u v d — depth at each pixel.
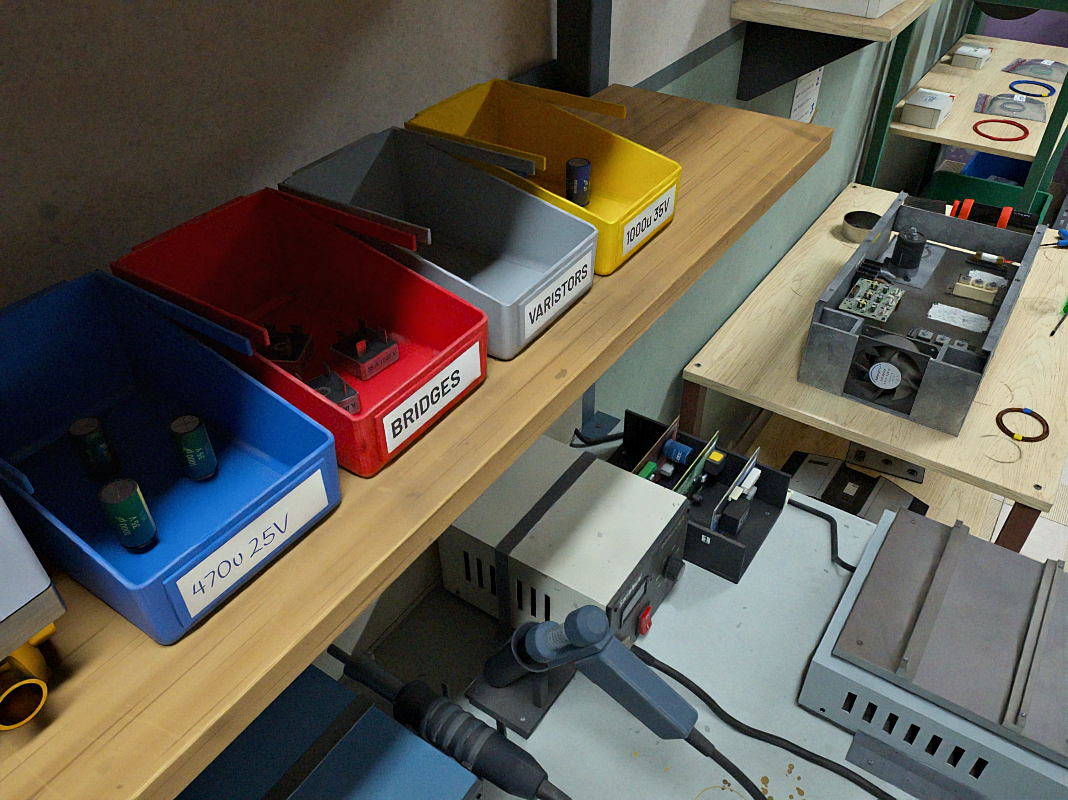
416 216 0.601
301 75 0.595
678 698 0.660
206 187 0.562
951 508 1.865
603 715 0.792
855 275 1.554
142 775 0.298
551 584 0.767
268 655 0.336
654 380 1.443
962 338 1.400
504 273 0.560
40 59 0.448
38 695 0.301
